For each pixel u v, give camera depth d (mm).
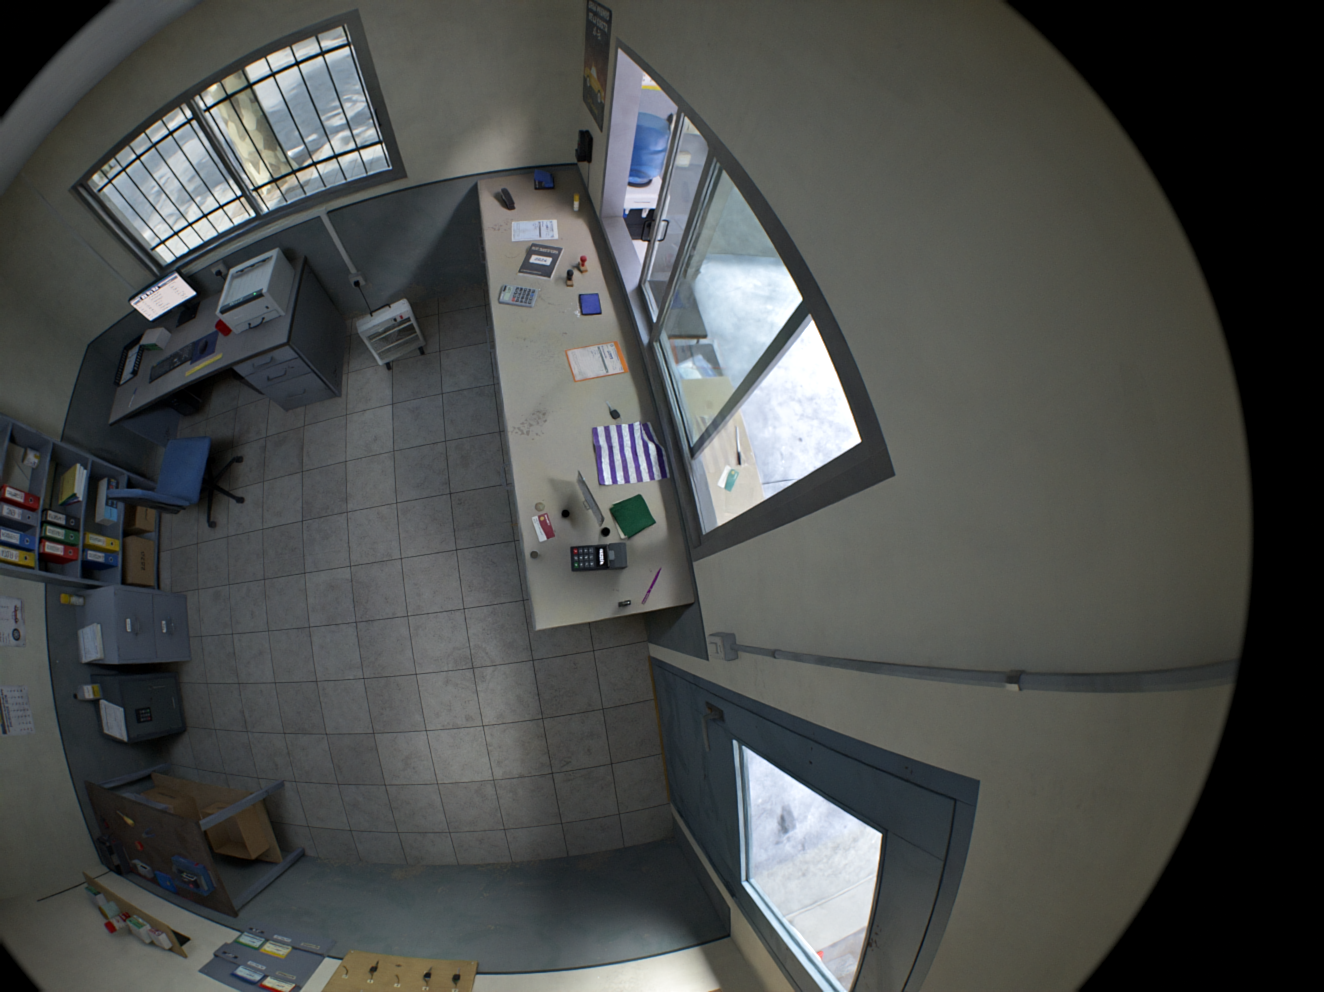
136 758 1791
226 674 2234
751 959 881
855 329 463
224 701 2198
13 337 864
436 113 1328
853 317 458
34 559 1137
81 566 1681
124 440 2213
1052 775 172
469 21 845
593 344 1580
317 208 1688
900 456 437
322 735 2185
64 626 1456
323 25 652
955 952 185
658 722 2223
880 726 503
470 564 2385
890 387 428
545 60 1118
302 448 2518
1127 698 98
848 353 493
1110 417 126
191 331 1901
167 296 1652
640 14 554
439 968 1084
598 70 1006
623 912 1447
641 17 560
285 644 2284
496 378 2599
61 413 1494
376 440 2523
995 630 296
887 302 385
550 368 1559
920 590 426
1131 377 89
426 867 2003
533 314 1607
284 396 2353
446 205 1944
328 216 1772
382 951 1172
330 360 2419
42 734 998
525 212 1734
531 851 2072
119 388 1848
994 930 144
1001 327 230
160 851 1169
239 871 1607
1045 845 140
